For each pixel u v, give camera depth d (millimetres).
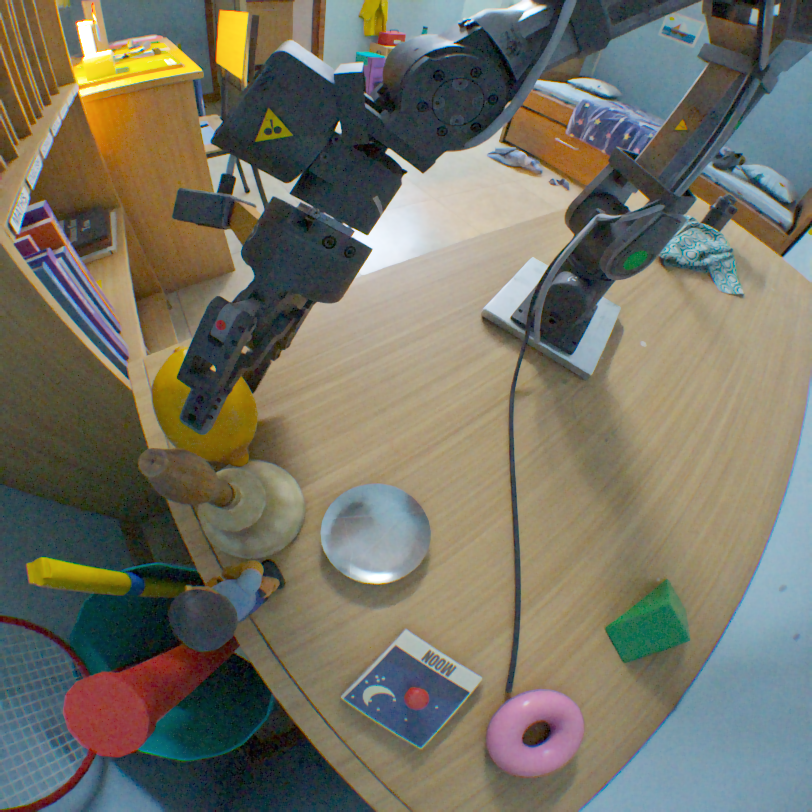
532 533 244
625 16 140
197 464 131
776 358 429
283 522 215
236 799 174
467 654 175
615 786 89
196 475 127
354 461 271
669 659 164
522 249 506
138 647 289
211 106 2392
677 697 139
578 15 138
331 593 197
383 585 206
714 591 203
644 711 135
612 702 144
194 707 248
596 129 1814
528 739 127
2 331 203
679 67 1884
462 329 385
